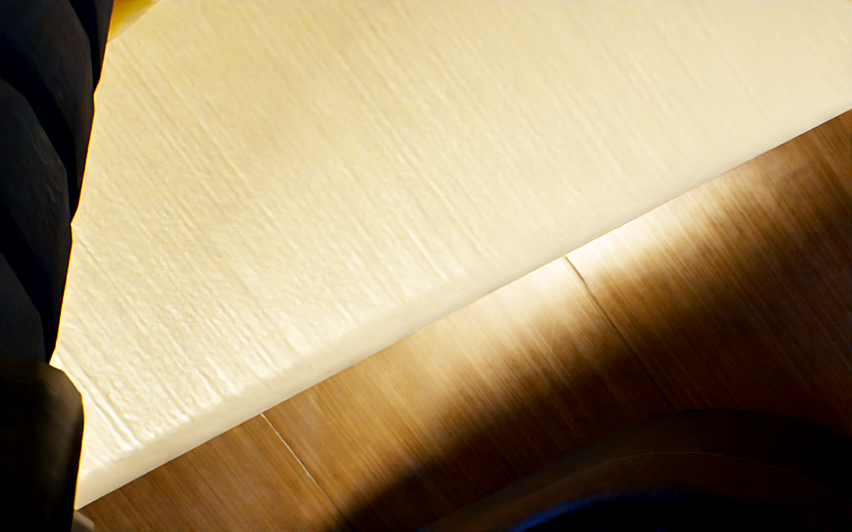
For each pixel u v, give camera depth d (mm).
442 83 175
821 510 998
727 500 995
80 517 54
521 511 1042
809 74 167
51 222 68
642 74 170
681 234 1065
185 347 195
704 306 1081
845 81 166
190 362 196
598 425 1133
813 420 1097
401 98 177
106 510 1254
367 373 1156
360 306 188
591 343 1109
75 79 72
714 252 1065
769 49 166
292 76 179
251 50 179
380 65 176
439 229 182
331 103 179
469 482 1173
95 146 187
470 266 183
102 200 190
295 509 1215
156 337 196
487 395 1142
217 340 194
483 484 1171
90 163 188
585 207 178
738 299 1074
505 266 183
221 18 178
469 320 1122
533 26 171
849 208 1034
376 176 181
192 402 198
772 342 1081
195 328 194
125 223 191
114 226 191
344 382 1163
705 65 168
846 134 1016
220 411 199
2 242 65
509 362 1128
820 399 1090
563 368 1121
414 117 178
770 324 1076
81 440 52
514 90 174
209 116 183
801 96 168
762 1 165
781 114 169
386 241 184
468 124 177
